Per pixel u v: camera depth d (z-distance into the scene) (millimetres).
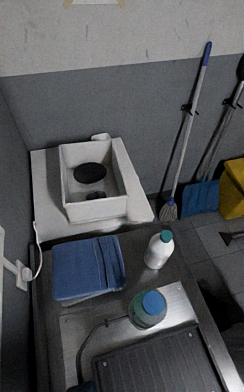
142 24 893
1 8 745
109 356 677
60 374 662
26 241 842
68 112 1126
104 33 884
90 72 993
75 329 725
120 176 952
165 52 1009
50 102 1058
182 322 745
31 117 1095
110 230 998
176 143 1541
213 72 1159
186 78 1146
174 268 857
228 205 1876
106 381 646
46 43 860
